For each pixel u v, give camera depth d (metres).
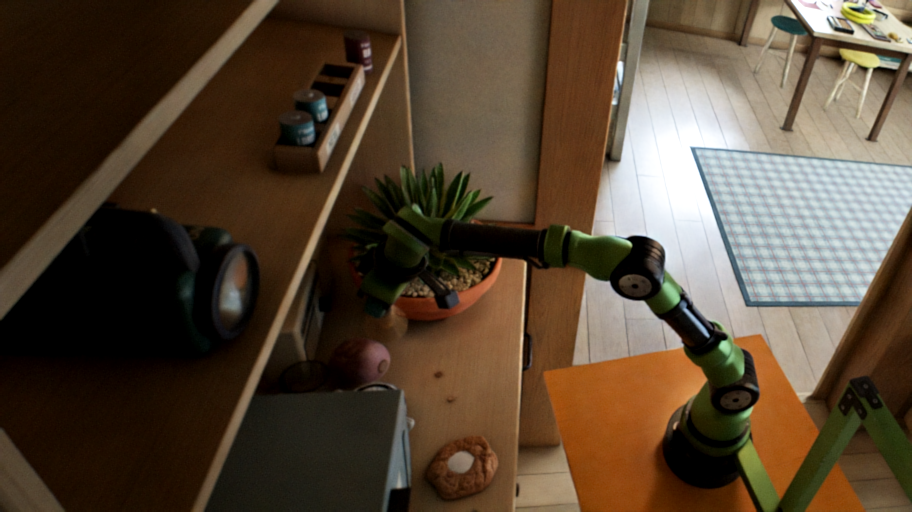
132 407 0.523
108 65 0.418
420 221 0.849
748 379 1.064
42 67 0.400
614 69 1.300
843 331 2.941
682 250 3.091
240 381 0.564
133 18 0.467
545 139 1.369
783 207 3.616
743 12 5.310
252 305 0.614
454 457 1.045
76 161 0.348
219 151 0.781
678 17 5.216
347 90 0.897
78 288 0.503
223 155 0.777
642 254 0.884
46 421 0.498
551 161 1.408
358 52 0.969
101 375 0.536
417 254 0.858
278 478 0.767
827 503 1.213
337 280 1.283
